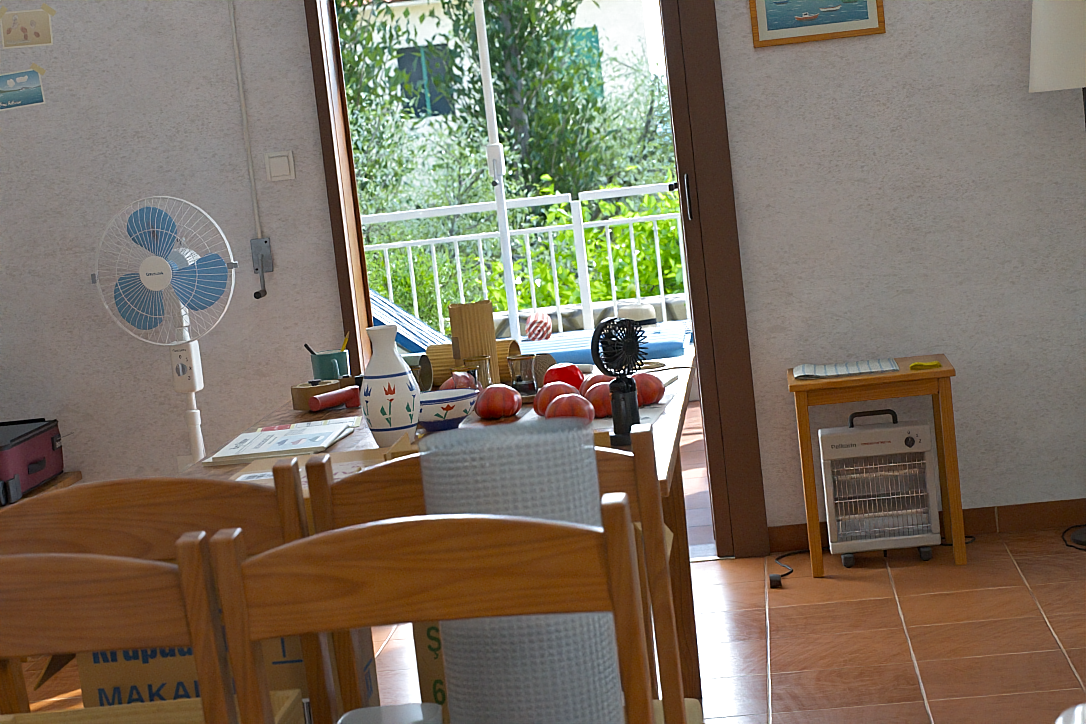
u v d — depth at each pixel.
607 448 2.991
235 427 6.565
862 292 6.339
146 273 6.147
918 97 6.257
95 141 6.500
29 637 2.346
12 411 6.624
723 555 6.427
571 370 4.410
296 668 3.045
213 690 2.370
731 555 6.425
